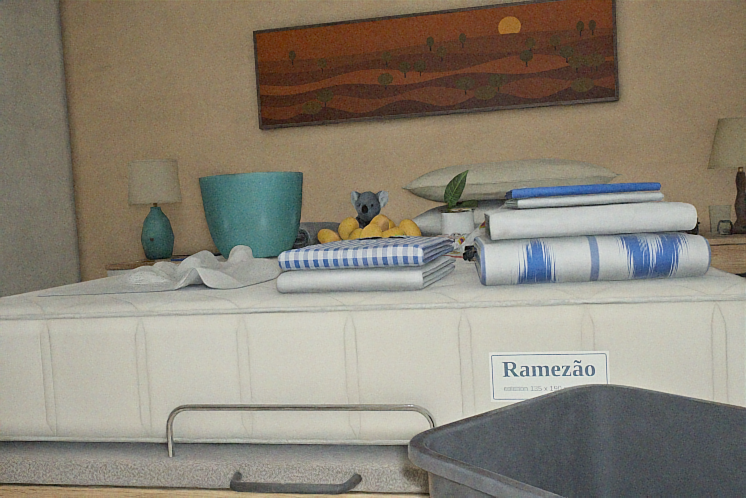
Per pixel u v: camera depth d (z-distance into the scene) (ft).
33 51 9.913
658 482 2.452
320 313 3.527
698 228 8.617
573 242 3.571
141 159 10.428
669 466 2.418
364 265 3.740
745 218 8.396
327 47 9.693
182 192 10.336
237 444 3.771
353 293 3.696
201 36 10.127
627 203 3.784
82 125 10.577
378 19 9.523
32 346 3.827
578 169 7.644
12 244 9.336
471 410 3.388
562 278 3.571
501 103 9.294
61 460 3.717
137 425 3.741
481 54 9.303
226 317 3.623
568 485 2.524
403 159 9.681
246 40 10.003
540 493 1.685
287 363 3.552
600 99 9.043
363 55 9.605
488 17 9.256
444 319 3.396
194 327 3.646
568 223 3.556
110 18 10.380
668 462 2.420
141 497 3.648
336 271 3.772
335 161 9.866
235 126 10.115
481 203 8.142
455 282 3.934
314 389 3.533
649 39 8.980
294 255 3.814
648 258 3.487
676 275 3.538
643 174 9.096
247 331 3.584
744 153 8.115
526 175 7.726
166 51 10.245
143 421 3.727
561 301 3.298
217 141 10.182
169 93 10.277
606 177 7.574
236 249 5.910
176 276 5.156
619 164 9.145
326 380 3.518
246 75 10.035
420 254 3.642
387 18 9.499
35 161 9.853
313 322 3.524
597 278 3.576
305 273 3.817
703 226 8.998
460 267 4.805
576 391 2.565
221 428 3.653
